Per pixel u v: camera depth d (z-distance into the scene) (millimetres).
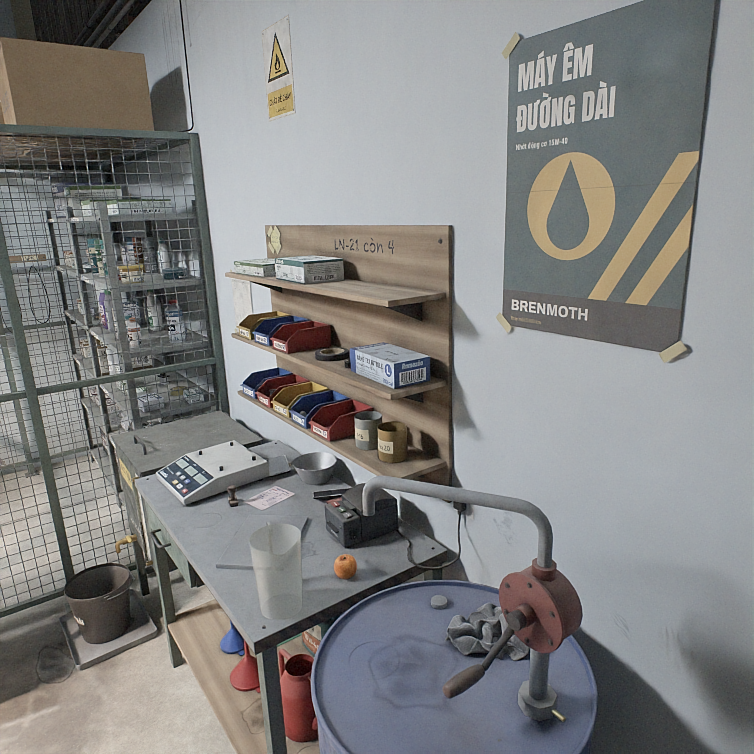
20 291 4163
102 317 3422
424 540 1740
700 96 937
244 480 2108
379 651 1264
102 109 2566
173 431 2712
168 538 1975
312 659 1845
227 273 2212
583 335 1203
